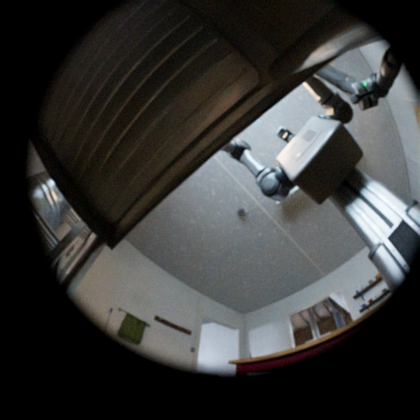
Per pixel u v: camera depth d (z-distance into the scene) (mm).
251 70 317
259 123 2006
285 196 721
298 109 1933
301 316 6121
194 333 2190
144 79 317
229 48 301
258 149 2110
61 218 504
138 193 413
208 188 2291
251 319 3220
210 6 263
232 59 309
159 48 297
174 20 273
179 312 2389
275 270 2837
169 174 397
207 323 3798
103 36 270
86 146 371
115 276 1999
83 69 297
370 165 2141
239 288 3039
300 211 2397
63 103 325
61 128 351
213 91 333
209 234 2547
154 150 376
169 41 292
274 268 2815
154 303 2181
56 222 457
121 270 2170
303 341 5386
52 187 459
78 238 1633
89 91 321
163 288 2567
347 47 91
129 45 289
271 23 223
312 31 110
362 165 2145
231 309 3362
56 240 348
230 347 2715
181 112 348
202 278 2937
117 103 337
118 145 371
